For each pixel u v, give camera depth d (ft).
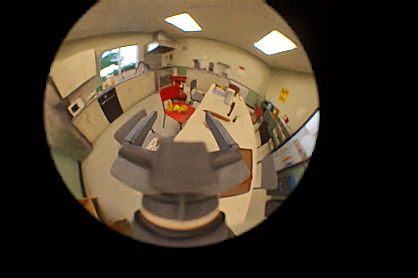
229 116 2.327
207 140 1.591
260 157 1.900
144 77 6.004
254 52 2.590
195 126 1.930
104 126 3.370
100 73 2.285
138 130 0.315
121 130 1.385
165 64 9.833
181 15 1.307
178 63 10.868
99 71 2.069
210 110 2.530
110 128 3.745
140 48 4.798
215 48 6.468
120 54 3.221
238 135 1.638
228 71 7.632
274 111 2.138
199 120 2.114
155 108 6.284
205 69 8.731
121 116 5.046
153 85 7.582
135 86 5.527
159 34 4.330
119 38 1.690
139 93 6.293
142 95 6.746
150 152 0.176
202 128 1.884
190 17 1.495
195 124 1.986
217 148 1.336
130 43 3.257
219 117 2.138
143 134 0.348
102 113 2.973
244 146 1.292
